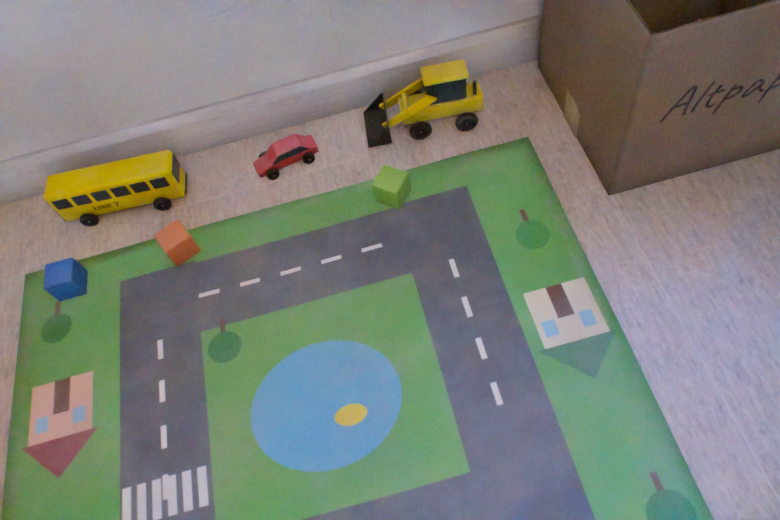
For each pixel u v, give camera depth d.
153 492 0.719
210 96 0.936
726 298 0.757
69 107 0.894
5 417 0.798
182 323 0.832
